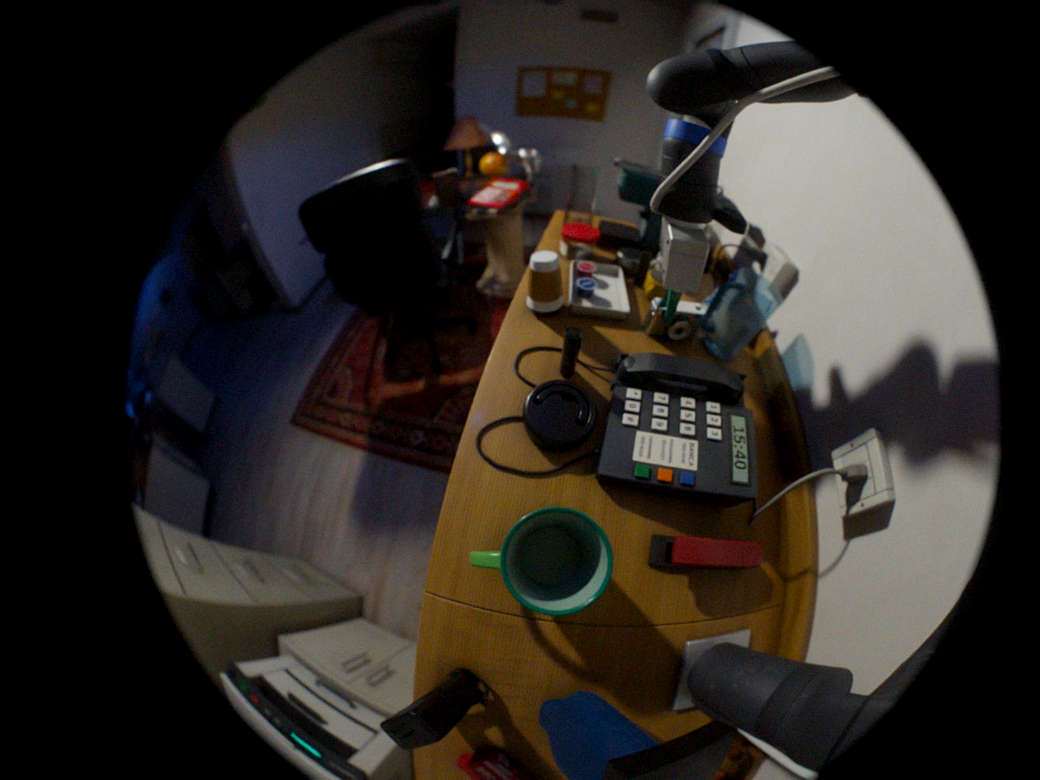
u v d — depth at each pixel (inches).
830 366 11.51
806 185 9.83
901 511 4.74
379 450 46.83
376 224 23.70
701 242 9.50
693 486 11.40
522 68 35.67
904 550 3.72
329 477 42.60
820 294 11.88
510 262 62.68
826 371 11.89
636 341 17.80
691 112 4.75
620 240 23.23
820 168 7.33
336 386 52.26
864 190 4.35
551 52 29.00
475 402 14.50
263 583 15.02
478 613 9.64
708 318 15.80
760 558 9.96
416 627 32.86
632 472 12.16
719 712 4.99
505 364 15.86
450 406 52.97
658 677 8.46
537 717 7.15
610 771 2.25
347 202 18.55
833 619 6.38
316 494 40.32
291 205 38.49
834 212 8.15
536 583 10.06
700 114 4.86
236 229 24.76
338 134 35.62
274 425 45.00
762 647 8.77
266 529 33.03
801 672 3.53
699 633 9.61
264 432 43.47
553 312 17.75
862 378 8.75
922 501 3.47
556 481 12.94
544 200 87.07
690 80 3.14
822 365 12.27
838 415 10.67
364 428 48.48
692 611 10.22
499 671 8.33
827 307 11.37
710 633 9.57
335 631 20.77
